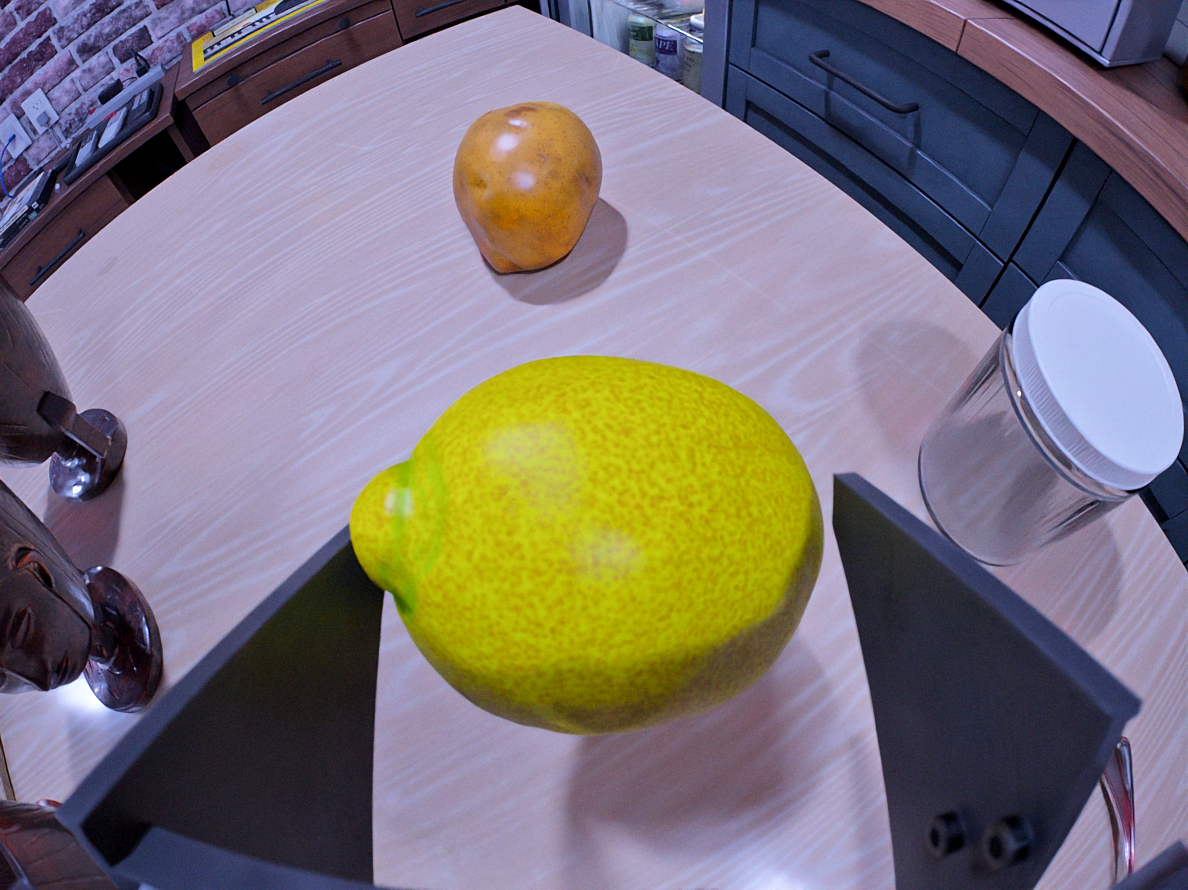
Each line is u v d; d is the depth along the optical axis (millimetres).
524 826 167
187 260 317
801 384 237
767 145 315
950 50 375
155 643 195
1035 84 306
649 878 156
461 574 77
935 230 533
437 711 187
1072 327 133
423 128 351
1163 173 241
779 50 574
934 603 63
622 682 79
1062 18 290
